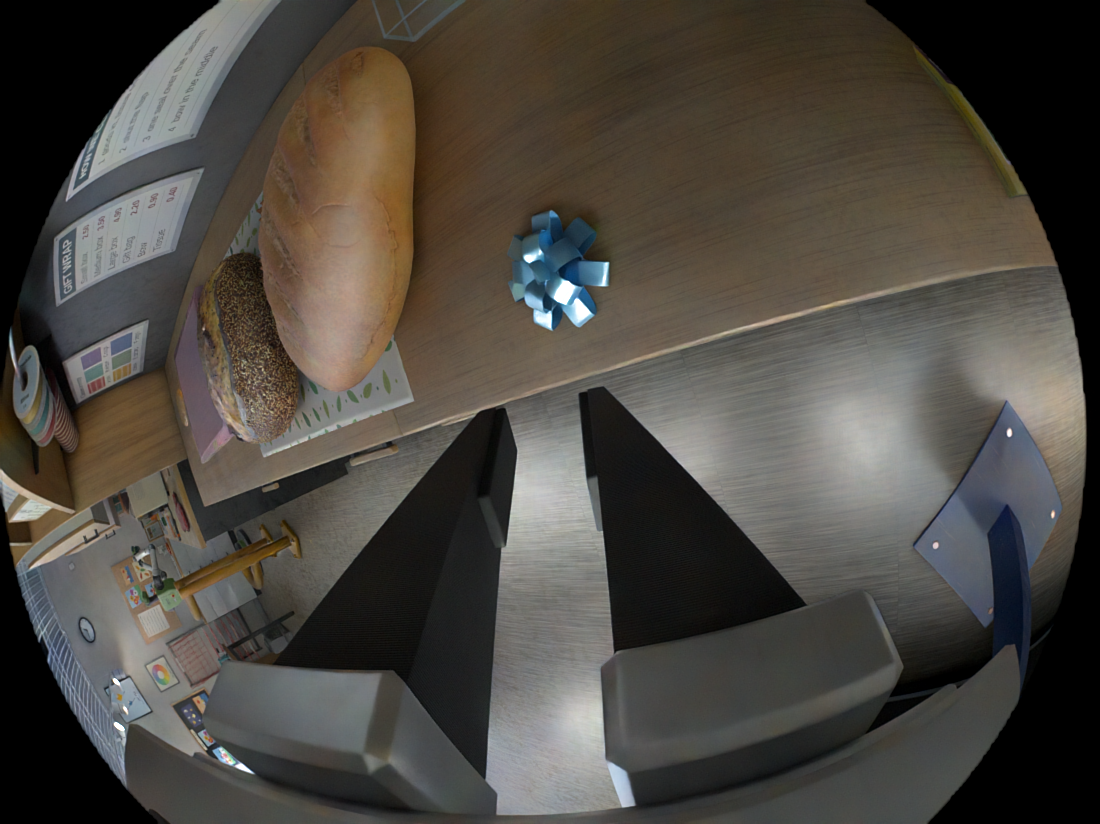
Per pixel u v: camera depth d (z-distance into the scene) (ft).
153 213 1.505
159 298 2.458
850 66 0.423
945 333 2.507
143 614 13.210
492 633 0.244
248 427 1.544
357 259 0.946
